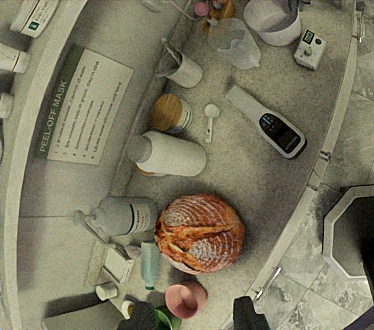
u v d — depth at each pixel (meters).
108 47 0.555
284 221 0.510
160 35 0.656
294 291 1.237
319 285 1.151
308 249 1.230
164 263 0.696
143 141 0.482
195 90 0.680
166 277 0.688
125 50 0.597
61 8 0.283
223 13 0.588
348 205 0.925
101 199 0.767
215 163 0.626
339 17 0.430
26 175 0.528
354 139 1.118
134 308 0.130
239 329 0.105
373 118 1.043
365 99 1.071
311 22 0.480
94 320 0.749
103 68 0.571
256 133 0.567
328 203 1.191
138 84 0.687
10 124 0.346
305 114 0.497
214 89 0.644
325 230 1.021
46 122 0.515
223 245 0.514
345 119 1.153
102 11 0.485
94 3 0.456
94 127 0.633
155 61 0.692
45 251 0.656
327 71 0.463
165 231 0.569
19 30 0.291
